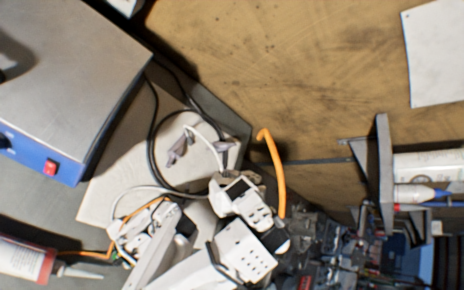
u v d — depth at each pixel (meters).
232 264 0.127
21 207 0.182
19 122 0.111
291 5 0.213
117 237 0.260
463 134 0.260
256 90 0.406
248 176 0.236
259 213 0.149
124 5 0.228
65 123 0.140
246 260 0.132
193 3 0.248
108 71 0.170
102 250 0.256
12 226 0.169
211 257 0.131
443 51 0.165
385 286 5.702
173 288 0.124
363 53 0.235
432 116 0.269
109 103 0.171
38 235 0.193
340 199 0.981
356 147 0.430
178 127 0.386
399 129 0.343
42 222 0.200
